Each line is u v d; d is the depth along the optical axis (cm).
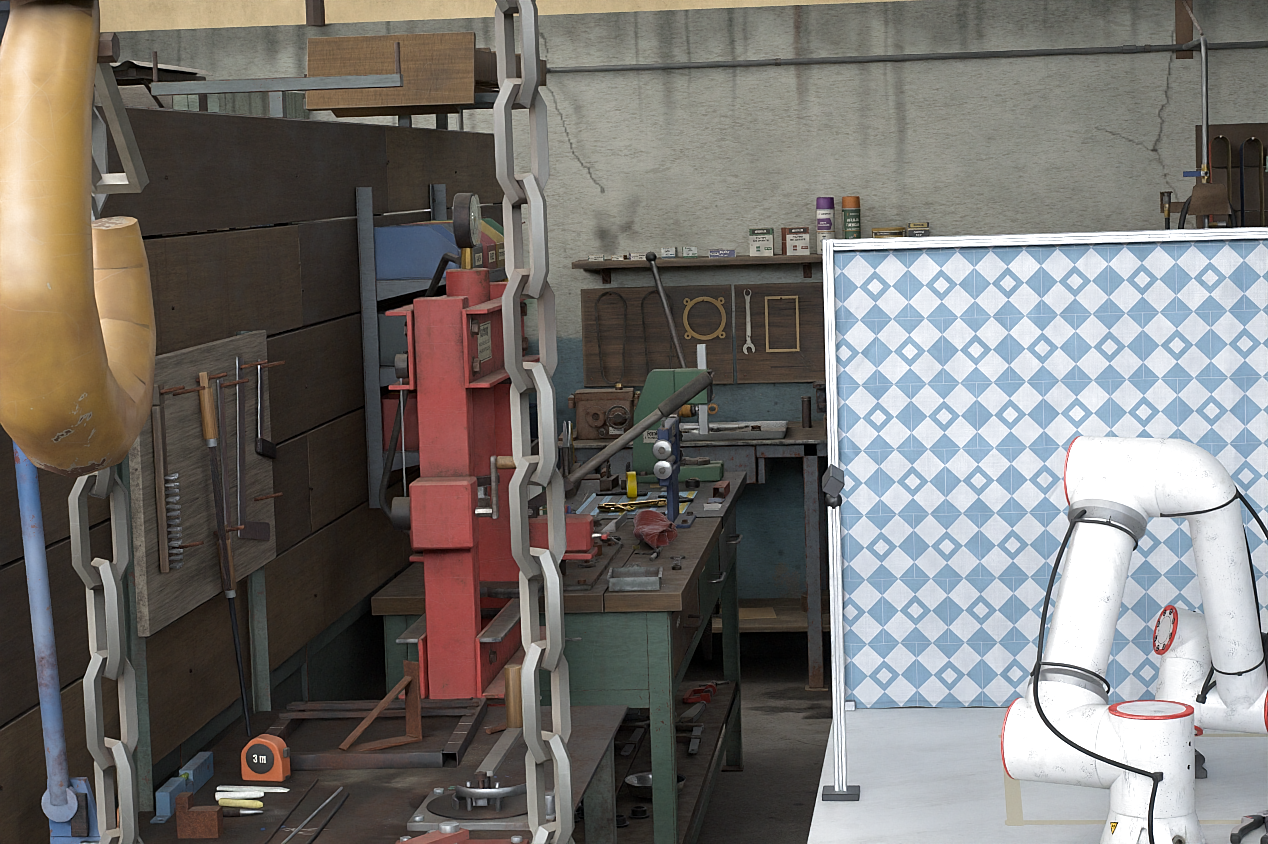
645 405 743.6
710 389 740.7
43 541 327.8
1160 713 352.0
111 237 61.4
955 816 402.4
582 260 926.3
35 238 54.8
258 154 468.9
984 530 479.5
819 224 909.2
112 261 61.5
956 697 482.4
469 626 465.1
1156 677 479.1
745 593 943.5
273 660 471.8
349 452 539.0
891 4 917.0
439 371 461.0
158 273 404.9
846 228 911.9
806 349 930.1
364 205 549.4
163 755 402.0
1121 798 353.4
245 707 414.2
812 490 870.8
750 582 942.9
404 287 550.6
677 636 568.6
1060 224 918.5
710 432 872.4
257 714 450.9
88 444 57.2
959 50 916.2
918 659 484.1
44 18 56.8
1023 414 476.7
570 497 713.9
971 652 482.4
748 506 940.2
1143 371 473.4
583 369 939.4
